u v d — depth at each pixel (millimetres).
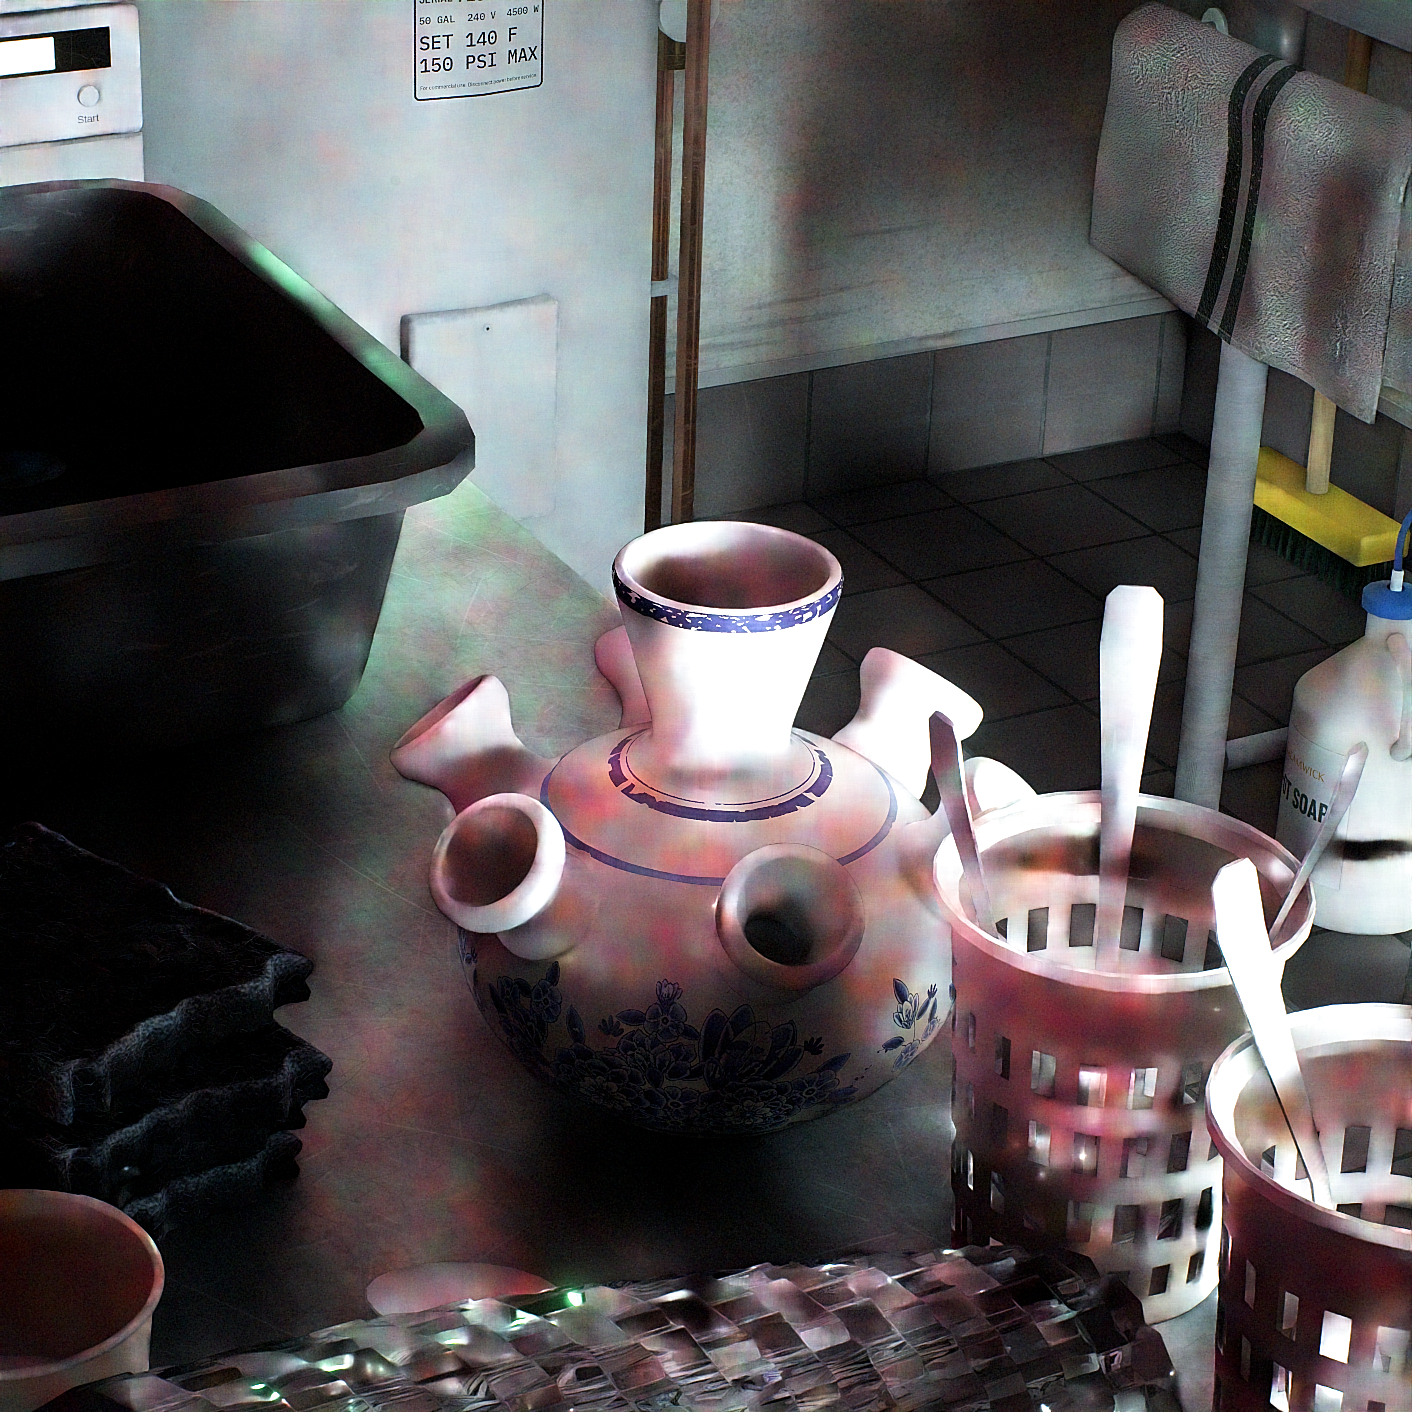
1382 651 3014
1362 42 3558
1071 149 3890
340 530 1352
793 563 1131
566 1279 1077
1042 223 3914
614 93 2973
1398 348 2602
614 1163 1134
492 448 2995
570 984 1097
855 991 1097
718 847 1102
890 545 3813
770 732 1114
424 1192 1116
